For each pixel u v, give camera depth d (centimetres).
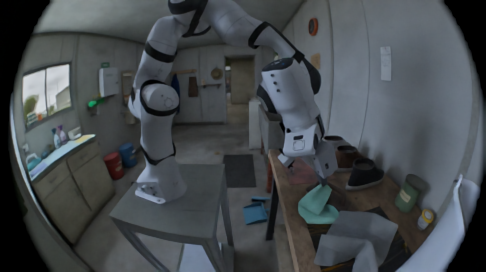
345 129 97.5
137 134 266.5
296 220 39.6
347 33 75.0
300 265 25.4
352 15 61.8
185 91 415.0
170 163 45.1
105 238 78.3
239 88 807.8
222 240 110.5
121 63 191.5
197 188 53.6
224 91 416.2
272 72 25.7
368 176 45.4
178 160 244.5
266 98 32.8
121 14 98.4
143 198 44.0
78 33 69.4
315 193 41.3
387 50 44.3
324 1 88.2
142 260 74.8
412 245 15.5
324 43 112.2
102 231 84.1
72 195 67.4
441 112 19.5
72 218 57.0
